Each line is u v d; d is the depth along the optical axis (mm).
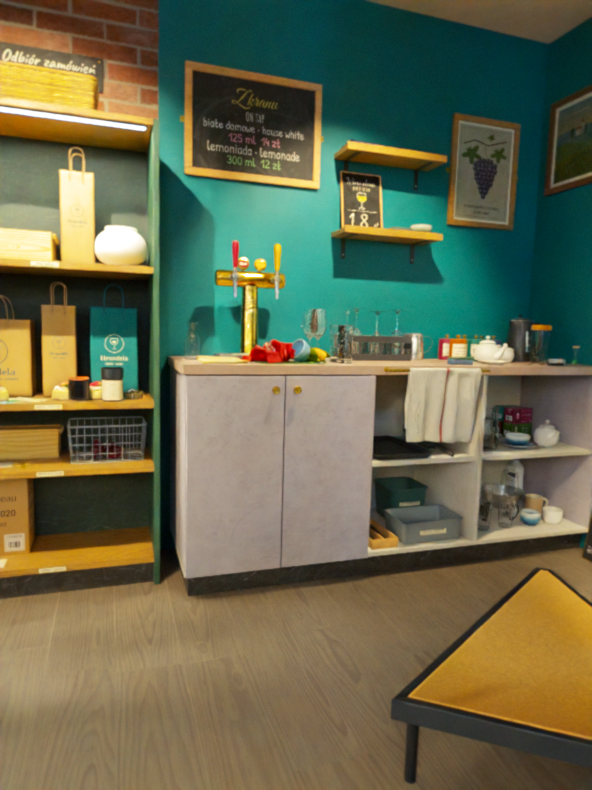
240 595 2145
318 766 1312
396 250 2764
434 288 2857
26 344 2108
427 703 1240
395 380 2834
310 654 1766
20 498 2151
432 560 2465
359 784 1263
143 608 2026
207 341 2521
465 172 2824
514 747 1175
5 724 1421
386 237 2612
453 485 2597
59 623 1908
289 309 2625
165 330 2457
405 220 2760
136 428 2457
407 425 2193
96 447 2252
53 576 2115
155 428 2141
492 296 2974
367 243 2710
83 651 1748
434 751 1369
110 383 2086
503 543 2580
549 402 2887
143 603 2062
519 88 2875
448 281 2878
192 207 2431
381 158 2578
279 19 2452
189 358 2220
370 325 2768
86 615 1966
